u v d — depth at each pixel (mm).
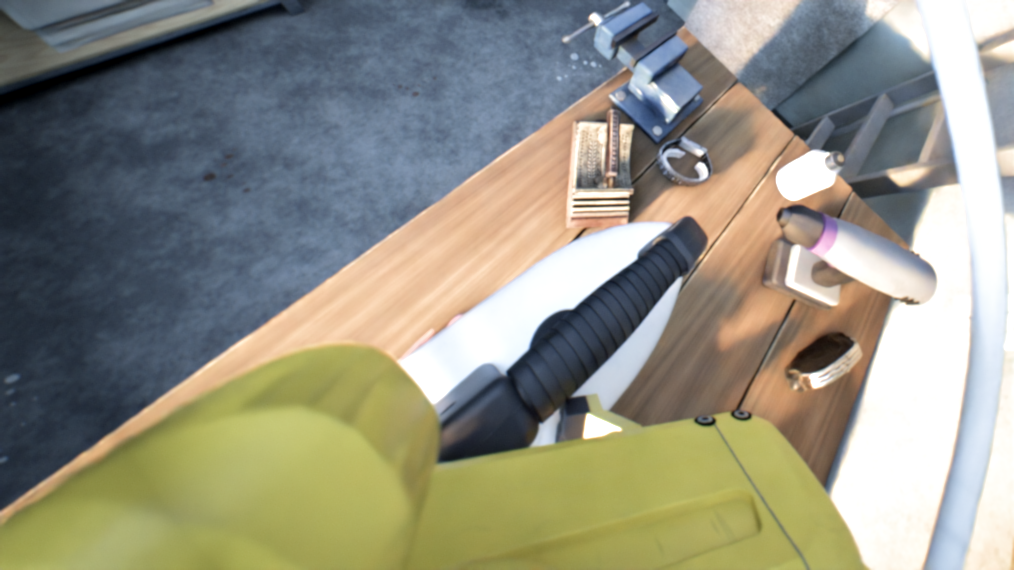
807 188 624
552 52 1586
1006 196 641
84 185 938
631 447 125
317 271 1030
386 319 404
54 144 949
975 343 71
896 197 916
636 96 626
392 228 1131
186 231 970
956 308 543
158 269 925
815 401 535
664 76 584
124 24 1011
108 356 843
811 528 101
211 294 940
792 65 1599
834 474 504
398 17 1407
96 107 1005
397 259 428
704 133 659
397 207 1158
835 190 715
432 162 1245
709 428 139
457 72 1402
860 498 455
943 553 69
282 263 1011
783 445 134
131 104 1033
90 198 933
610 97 611
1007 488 359
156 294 907
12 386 783
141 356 860
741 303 555
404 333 404
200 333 907
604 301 175
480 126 1351
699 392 485
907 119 1231
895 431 484
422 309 418
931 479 413
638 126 611
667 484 112
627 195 532
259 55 1192
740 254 588
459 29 1476
